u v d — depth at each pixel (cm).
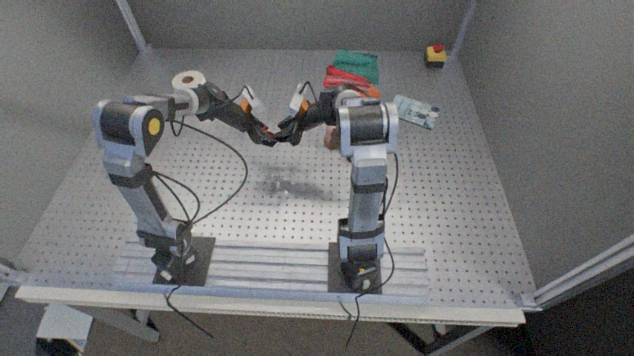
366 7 125.7
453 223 92.3
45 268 86.4
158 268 76.9
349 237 65.0
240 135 113.1
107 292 82.8
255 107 80.3
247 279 80.6
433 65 131.9
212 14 130.9
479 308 79.1
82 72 110.1
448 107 119.6
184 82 117.7
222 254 83.9
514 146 93.2
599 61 63.8
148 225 65.9
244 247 85.4
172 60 139.1
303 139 111.6
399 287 78.3
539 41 82.9
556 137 75.8
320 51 140.9
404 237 90.0
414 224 92.3
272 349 155.5
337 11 127.6
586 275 61.8
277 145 110.3
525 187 87.4
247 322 162.7
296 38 137.7
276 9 128.1
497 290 81.3
